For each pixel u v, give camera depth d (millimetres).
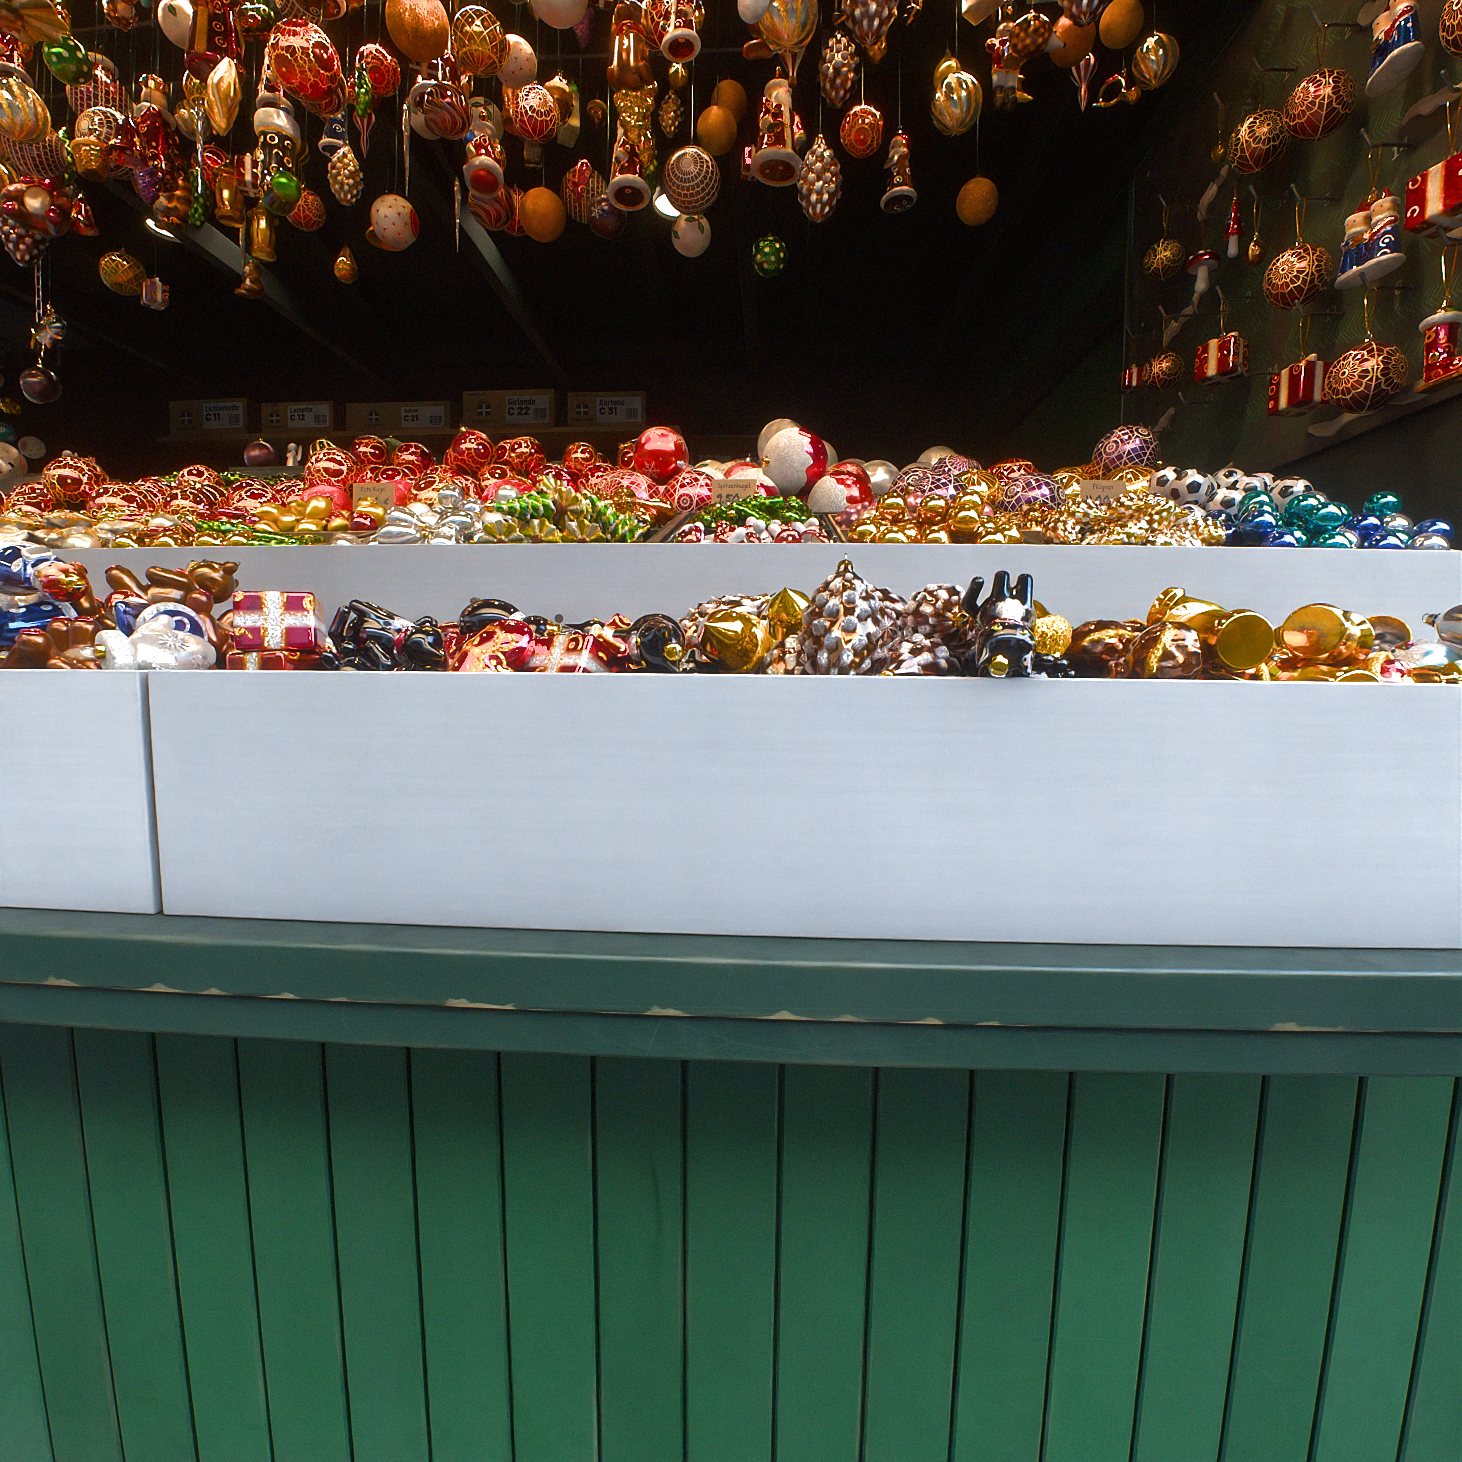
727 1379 595
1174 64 914
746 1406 597
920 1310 581
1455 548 693
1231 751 288
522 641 327
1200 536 573
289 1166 601
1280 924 293
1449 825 285
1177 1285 569
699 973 282
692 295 2700
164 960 294
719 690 296
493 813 306
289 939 294
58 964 297
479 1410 612
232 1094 598
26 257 1114
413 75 1242
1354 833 288
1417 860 287
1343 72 758
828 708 295
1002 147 2012
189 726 310
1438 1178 550
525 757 303
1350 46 794
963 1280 579
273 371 2948
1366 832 287
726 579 546
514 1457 624
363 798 309
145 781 314
